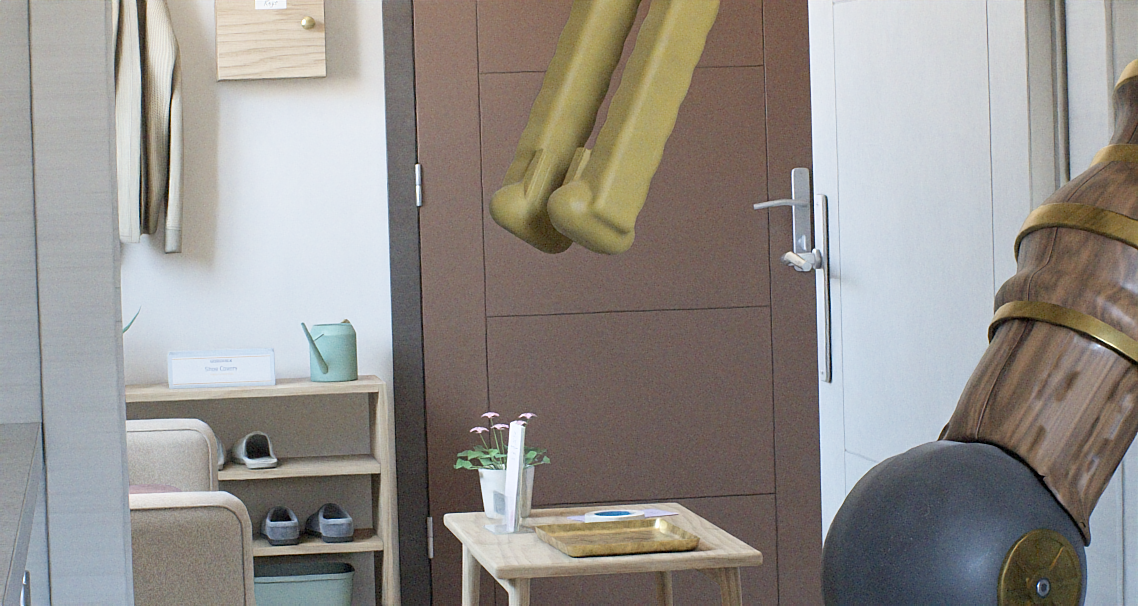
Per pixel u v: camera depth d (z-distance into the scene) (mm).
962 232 3312
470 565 5922
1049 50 3063
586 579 7177
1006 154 3139
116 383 2766
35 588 2775
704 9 1517
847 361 3848
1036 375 1689
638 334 7169
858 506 1662
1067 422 1678
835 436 3925
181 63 6989
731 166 7185
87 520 2767
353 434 7092
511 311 7120
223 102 7008
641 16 7134
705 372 7198
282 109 7030
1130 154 1752
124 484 2782
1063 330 1700
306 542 6847
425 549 7118
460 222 7091
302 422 7072
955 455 1662
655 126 1501
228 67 6901
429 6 7056
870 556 1639
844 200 3831
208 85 7001
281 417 7064
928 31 3413
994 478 1646
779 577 7250
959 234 3324
